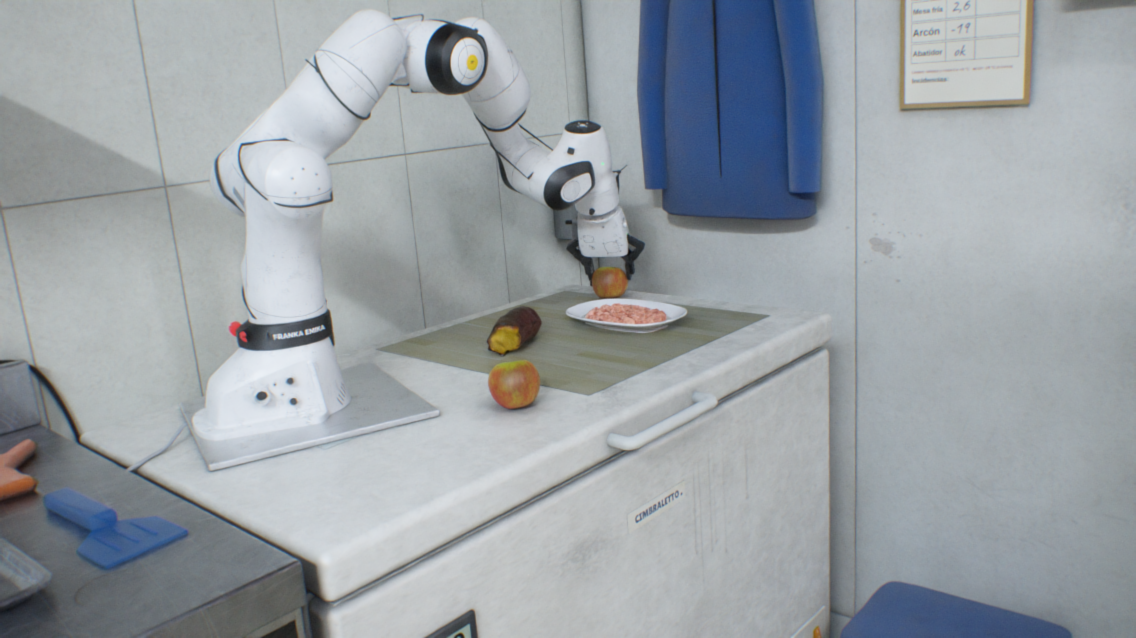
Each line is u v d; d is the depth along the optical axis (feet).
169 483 3.793
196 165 5.066
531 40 6.846
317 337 4.287
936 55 5.451
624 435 4.164
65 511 3.333
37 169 4.473
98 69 4.630
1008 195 5.397
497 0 6.557
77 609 2.733
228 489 3.639
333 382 4.378
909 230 5.849
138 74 4.779
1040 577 5.787
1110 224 5.068
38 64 4.423
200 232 5.126
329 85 4.186
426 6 6.103
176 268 5.046
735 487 4.982
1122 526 5.385
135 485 3.645
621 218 6.035
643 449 4.336
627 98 7.102
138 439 4.293
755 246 6.641
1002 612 5.786
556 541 3.925
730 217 6.382
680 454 4.552
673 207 6.704
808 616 5.837
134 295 4.892
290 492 3.566
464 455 3.802
